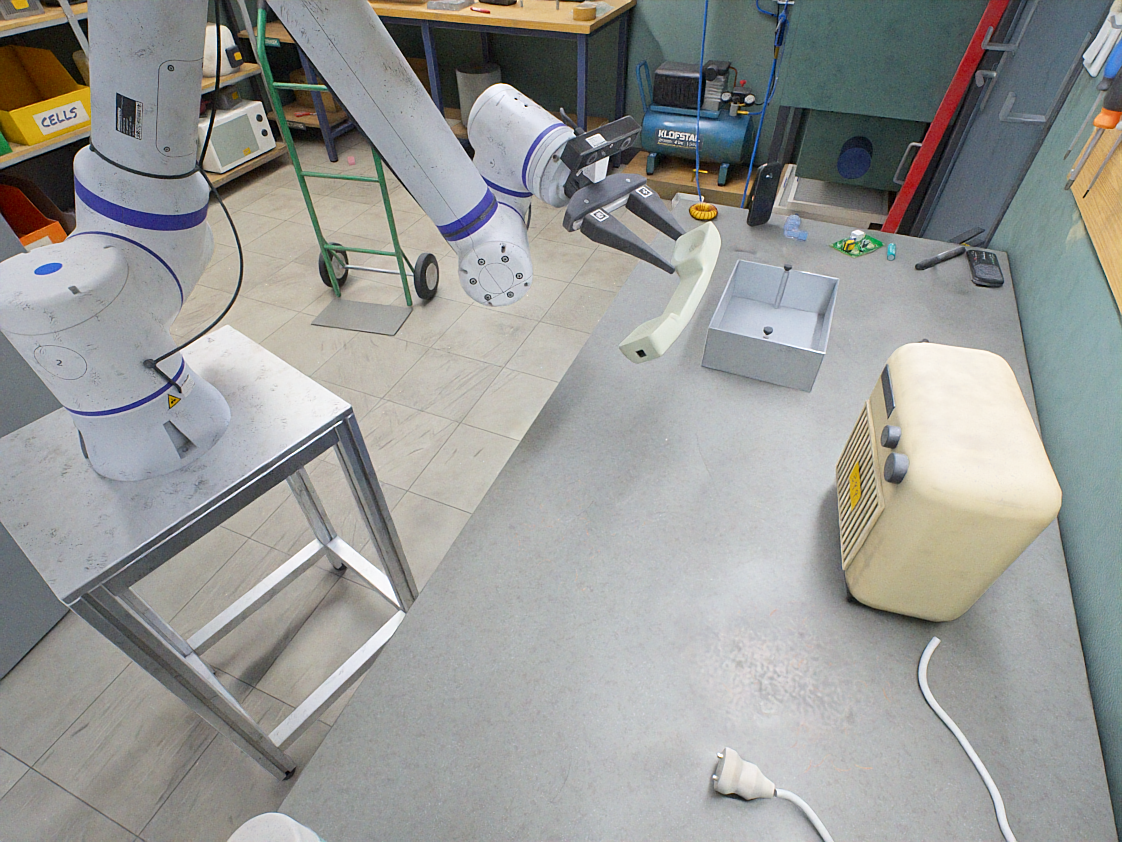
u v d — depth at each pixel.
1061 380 0.839
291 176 3.602
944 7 1.943
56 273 0.723
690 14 3.037
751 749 0.556
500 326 2.488
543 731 0.569
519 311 2.565
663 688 0.596
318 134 4.103
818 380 0.927
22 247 1.303
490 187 0.859
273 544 1.734
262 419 0.949
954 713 0.577
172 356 0.840
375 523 1.152
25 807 1.269
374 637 1.383
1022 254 1.126
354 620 1.564
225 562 1.692
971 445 0.513
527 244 0.821
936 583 0.570
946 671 0.606
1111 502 0.652
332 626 1.552
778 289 1.049
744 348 0.902
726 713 0.579
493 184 0.855
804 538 0.721
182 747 1.349
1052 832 0.508
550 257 2.888
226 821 1.247
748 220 1.272
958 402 0.552
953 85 2.023
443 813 0.522
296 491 1.410
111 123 0.747
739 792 0.514
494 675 0.607
